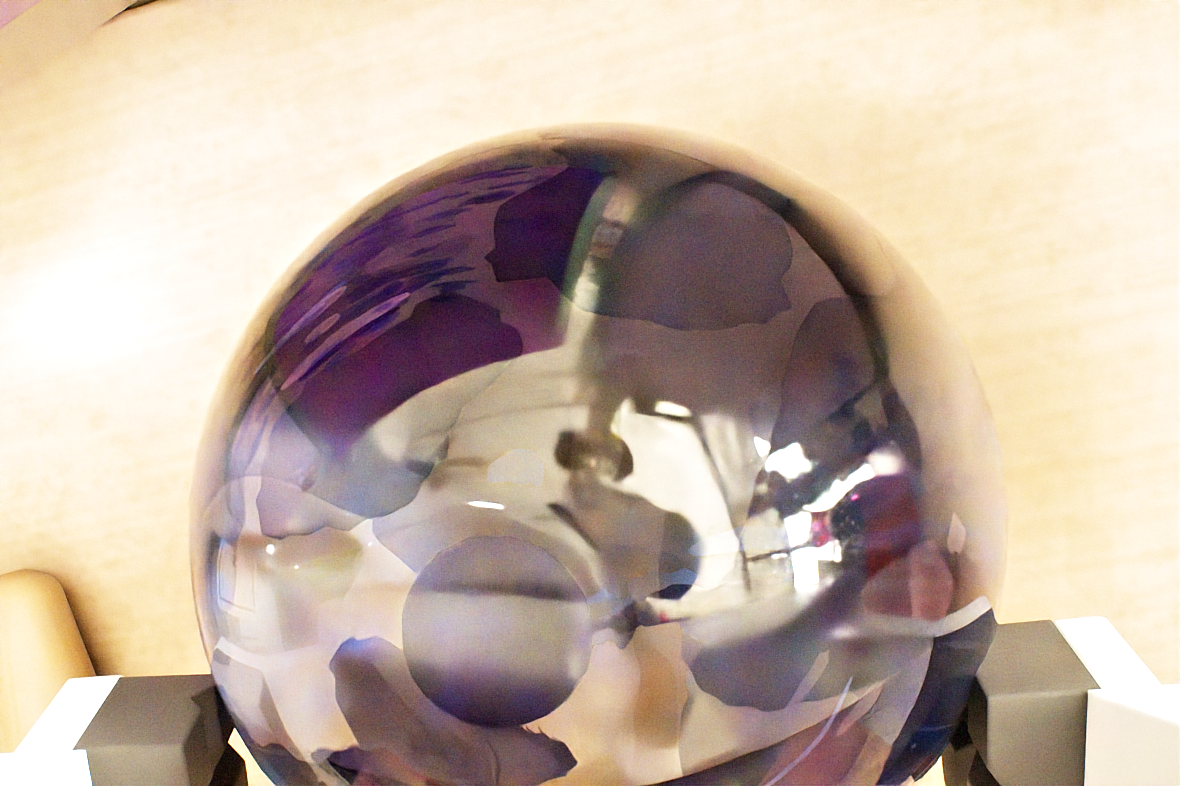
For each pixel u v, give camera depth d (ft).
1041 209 0.561
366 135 0.612
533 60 0.594
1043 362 0.569
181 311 0.640
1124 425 0.565
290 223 0.624
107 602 0.667
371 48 0.607
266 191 0.625
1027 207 0.562
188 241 0.635
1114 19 0.547
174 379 0.645
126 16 0.628
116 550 0.662
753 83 0.577
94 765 0.408
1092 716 0.401
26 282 0.654
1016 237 0.564
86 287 0.648
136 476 0.655
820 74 0.571
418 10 0.601
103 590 0.666
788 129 0.577
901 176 0.570
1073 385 0.567
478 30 0.597
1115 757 0.396
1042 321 0.567
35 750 0.406
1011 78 0.557
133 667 0.668
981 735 0.413
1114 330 0.561
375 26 0.605
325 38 0.610
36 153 0.645
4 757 0.403
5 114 0.645
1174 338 0.557
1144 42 0.545
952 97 0.562
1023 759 0.408
